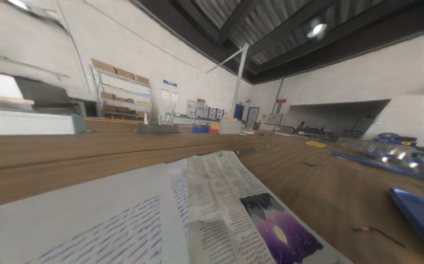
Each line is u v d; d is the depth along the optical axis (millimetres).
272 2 3717
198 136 646
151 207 160
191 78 4661
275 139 1030
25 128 380
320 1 3532
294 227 172
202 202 177
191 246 126
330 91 4503
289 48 5287
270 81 6413
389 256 183
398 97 3681
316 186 301
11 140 342
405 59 3703
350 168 521
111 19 3161
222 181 238
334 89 4437
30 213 161
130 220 145
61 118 398
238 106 7469
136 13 3374
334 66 4508
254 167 339
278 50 5470
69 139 372
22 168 238
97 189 188
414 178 560
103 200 170
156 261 116
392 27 3909
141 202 167
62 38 2886
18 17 2693
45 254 127
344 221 213
